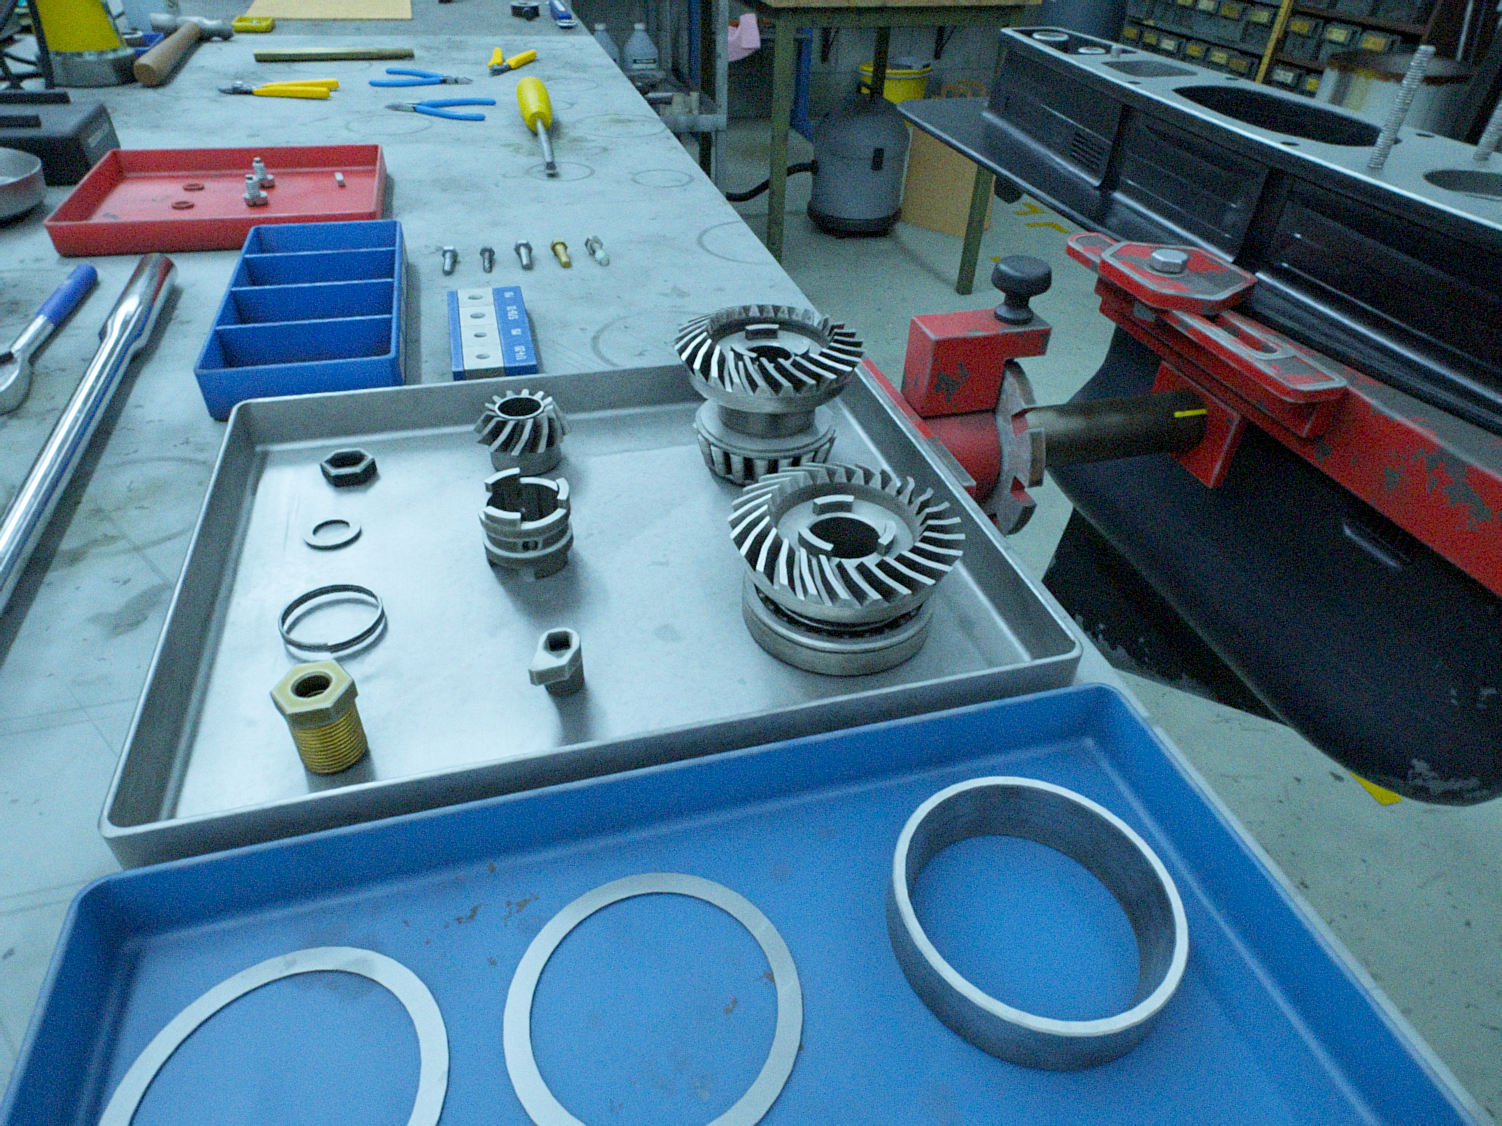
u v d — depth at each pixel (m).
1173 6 3.965
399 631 0.375
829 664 0.358
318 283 0.589
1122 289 0.598
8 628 0.375
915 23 2.531
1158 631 0.804
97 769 0.321
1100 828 0.290
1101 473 0.768
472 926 0.276
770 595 0.351
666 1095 0.241
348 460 0.469
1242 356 0.510
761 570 0.340
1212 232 0.634
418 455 0.481
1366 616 0.566
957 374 0.532
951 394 0.539
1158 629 0.804
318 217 0.708
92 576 0.402
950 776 0.325
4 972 0.265
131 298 0.576
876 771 0.320
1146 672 0.836
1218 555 0.660
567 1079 0.243
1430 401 0.485
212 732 0.331
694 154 4.325
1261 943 0.272
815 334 0.463
